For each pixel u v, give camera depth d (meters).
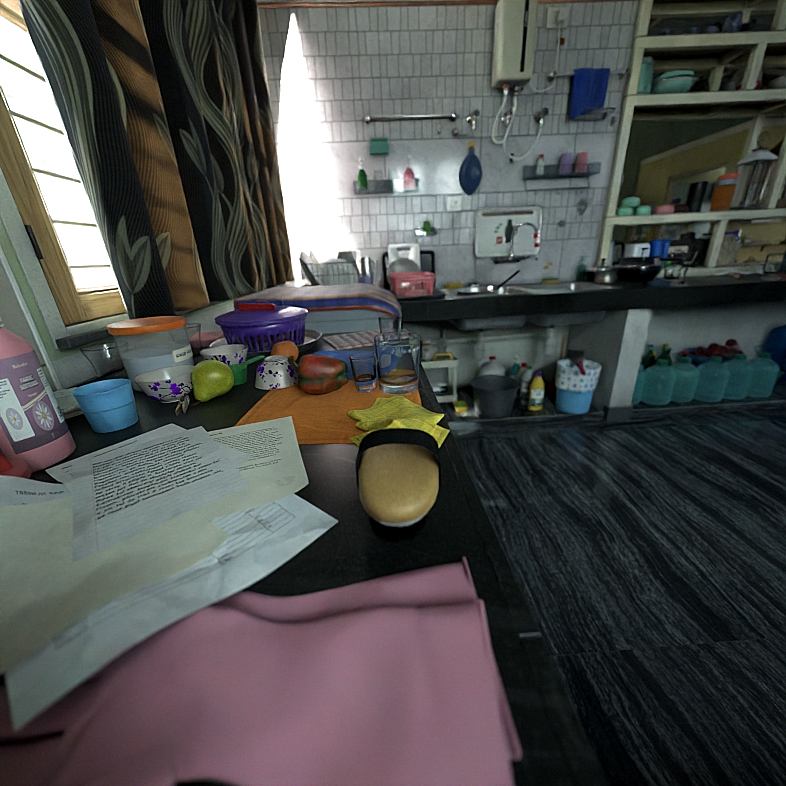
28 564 0.298
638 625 1.039
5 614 0.255
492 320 2.043
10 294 0.627
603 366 2.239
